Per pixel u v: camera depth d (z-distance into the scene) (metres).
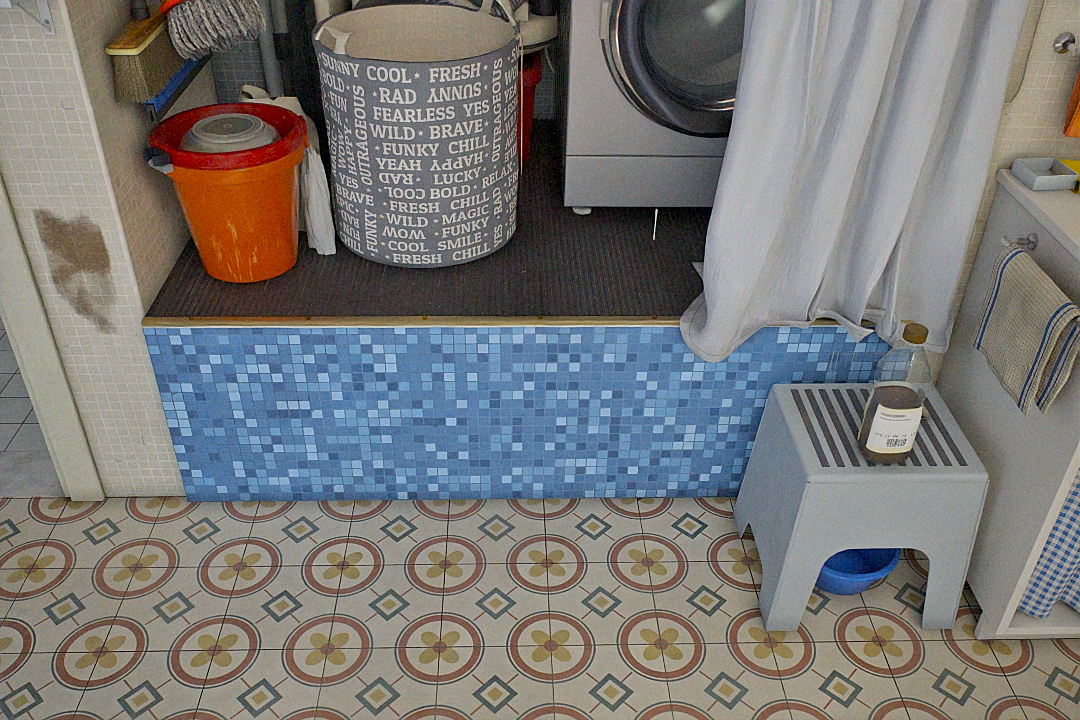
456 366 1.845
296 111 1.965
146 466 1.987
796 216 1.673
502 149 1.902
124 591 1.819
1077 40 1.541
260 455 1.956
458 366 1.845
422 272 1.936
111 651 1.706
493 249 1.995
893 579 1.877
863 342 1.842
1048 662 1.721
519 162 2.365
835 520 1.633
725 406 1.921
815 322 1.808
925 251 1.735
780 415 1.743
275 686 1.652
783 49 1.519
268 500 2.027
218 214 1.774
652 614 1.796
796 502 1.637
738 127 1.576
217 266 1.863
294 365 1.832
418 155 1.805
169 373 1.833
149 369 1.849
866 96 1.511
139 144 1.762
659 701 1.640
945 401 1.883
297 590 1.828
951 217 1.671
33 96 1.540
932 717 1.624
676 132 2.026
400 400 1.887
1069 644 1.755
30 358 1.807
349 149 1.838
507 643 1.735
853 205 1.690
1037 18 1.519
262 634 1.742
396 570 1.874
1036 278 1.459
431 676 1.674
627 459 1.992
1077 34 1.535
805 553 1.670
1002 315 1.536
